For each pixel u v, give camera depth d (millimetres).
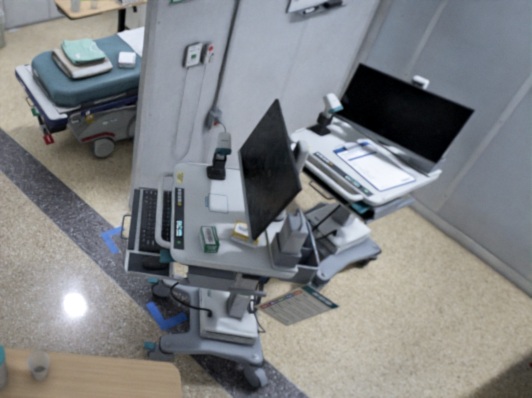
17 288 2862
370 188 2198
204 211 1963
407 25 2969
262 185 1726
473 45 2665
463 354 2501
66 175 3616
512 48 2501
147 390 1572
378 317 2672
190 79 2766
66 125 3790
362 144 2435
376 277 2872
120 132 3645
